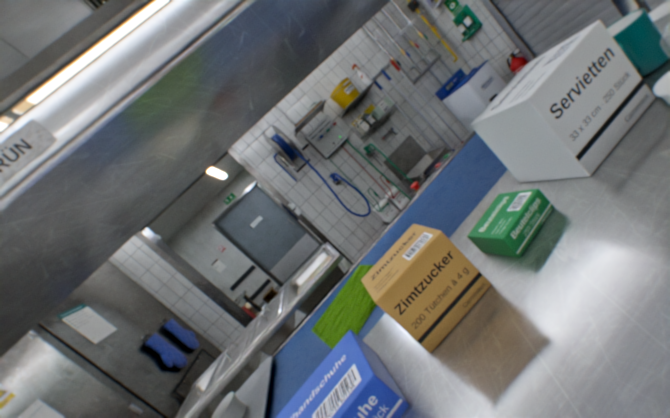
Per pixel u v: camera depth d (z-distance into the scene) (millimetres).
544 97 347
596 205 321
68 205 236
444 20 2935
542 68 389
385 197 2860
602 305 238
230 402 700
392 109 2945
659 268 226
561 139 353
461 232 504
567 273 285
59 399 1475
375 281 370
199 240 6063
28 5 1554
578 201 347
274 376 754
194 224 6045
